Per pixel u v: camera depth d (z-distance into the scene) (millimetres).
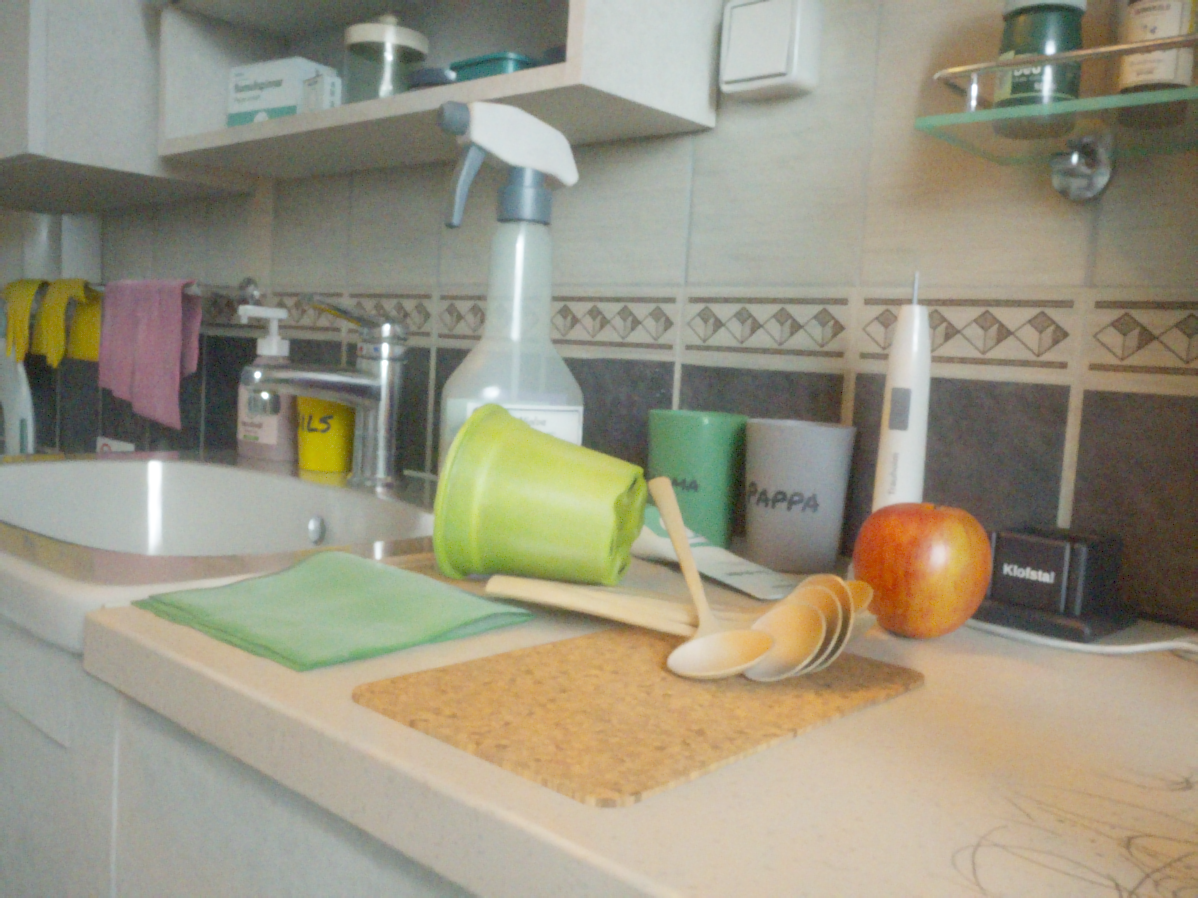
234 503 1038
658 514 699
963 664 494
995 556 586
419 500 894
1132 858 300
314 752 368
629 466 529
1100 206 635
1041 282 659
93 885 538
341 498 929
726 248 816
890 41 722
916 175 712
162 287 1274
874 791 337
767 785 337
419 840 330
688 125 812
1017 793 343
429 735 361
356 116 875
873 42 730
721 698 413
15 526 674
